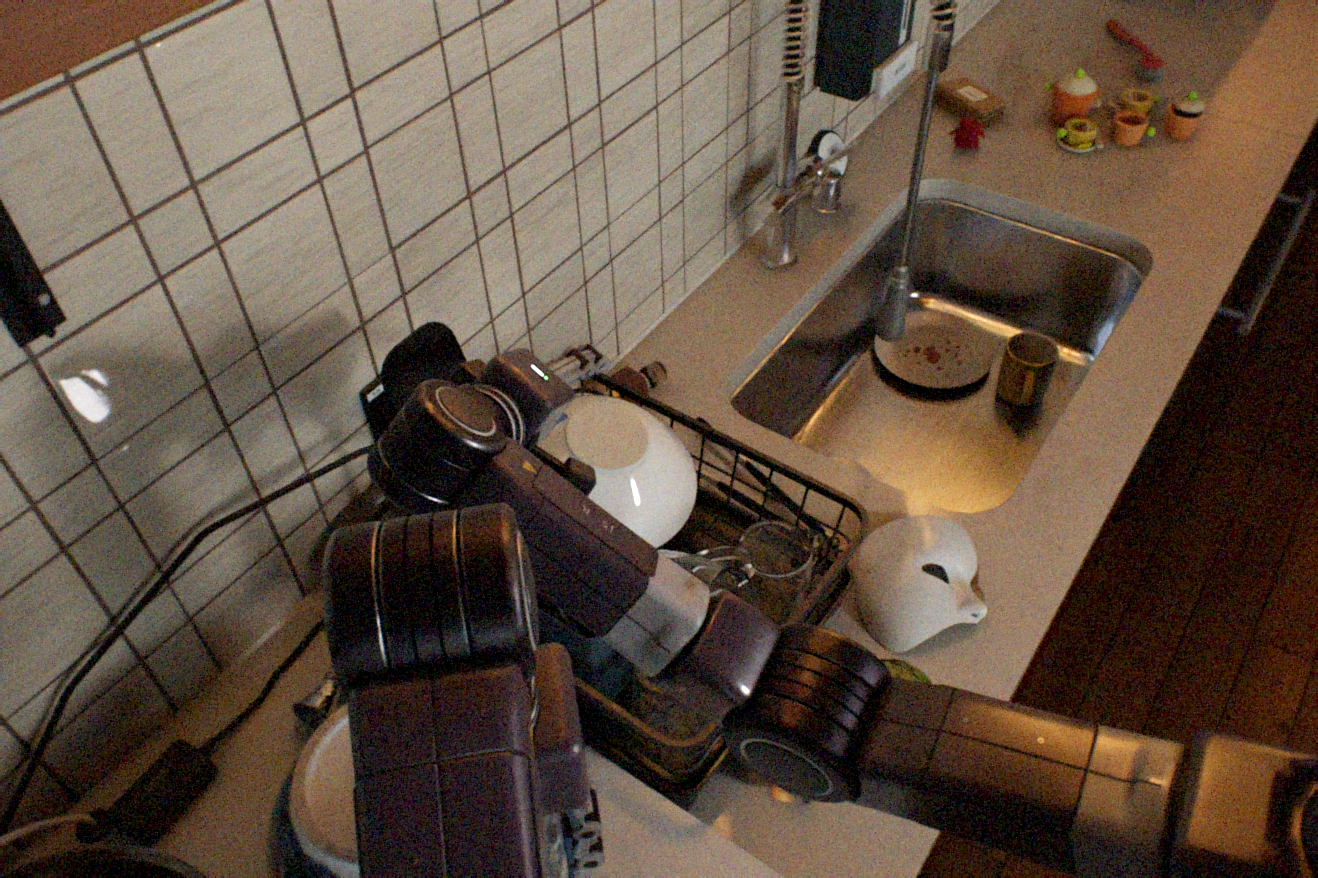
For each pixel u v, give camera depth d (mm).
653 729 916
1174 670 2078
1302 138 1815
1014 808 611
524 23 1056
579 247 1299
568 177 1221
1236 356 2695
